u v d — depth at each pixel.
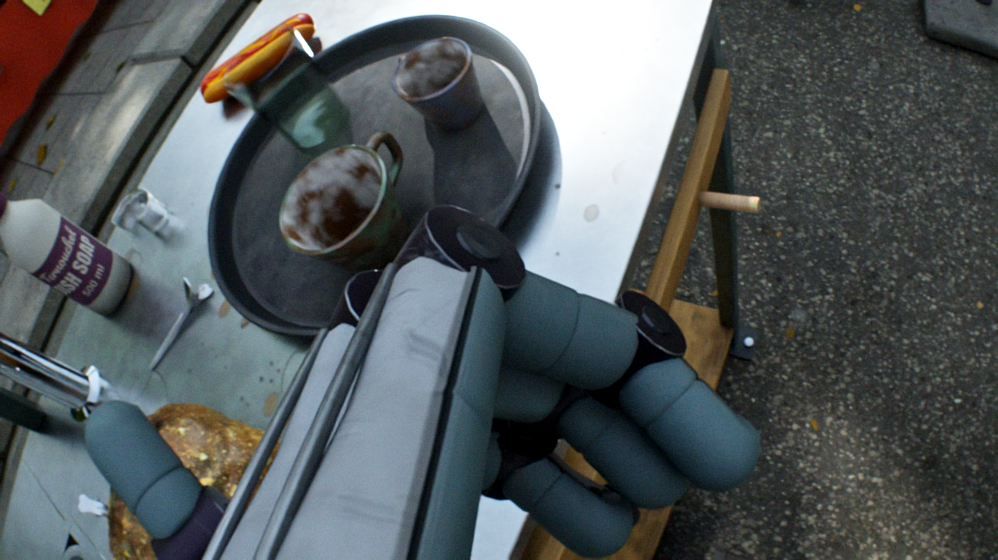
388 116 0.504
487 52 0.498
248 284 0.478
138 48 1.546
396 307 0.068
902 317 1.000
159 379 0.478
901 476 0.878
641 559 0.904
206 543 0.090
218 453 0.344
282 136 0.546
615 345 0.088
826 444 0.964
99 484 0.454
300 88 0.560
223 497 0.104
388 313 0.068
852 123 1.208
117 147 1.309
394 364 0.059
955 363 0.916
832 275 1.092
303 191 0.418
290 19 0.599
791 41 1.359
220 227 0.505
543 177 0.427
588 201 0.406
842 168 1.175
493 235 0.085
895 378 0.959
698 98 0.543
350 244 0.375
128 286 0.548
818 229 1.142
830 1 1.371
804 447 0.978
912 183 1.097
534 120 0.422
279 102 0.555
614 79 0.445
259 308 0.454
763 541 0.931
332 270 0.451
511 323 0.080
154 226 0.561
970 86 1.120
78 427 0.496
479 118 0.467
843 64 1.278
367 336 0.066
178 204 0.573
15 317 1.211
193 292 0.506
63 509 0.460
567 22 0.489
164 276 0.533
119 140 1.322
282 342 0.444
